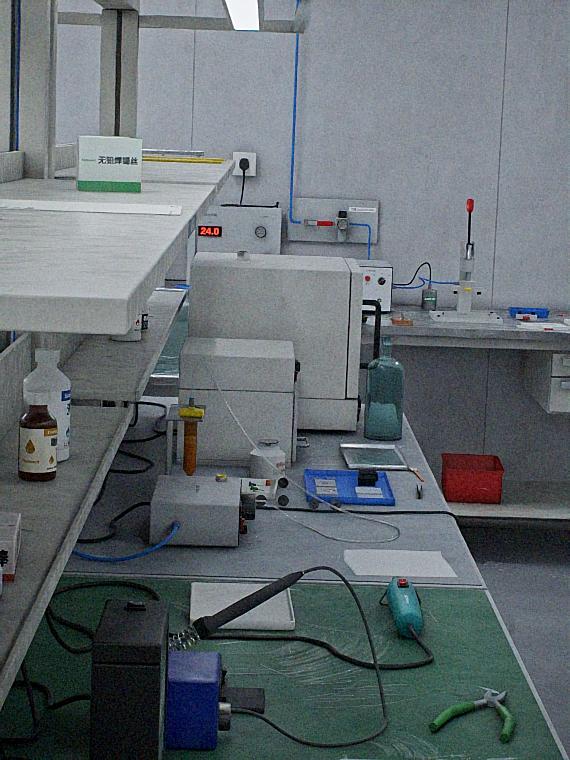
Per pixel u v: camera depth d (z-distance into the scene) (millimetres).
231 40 6447
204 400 3612
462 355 6631
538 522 6730
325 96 6482
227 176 3424
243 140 6502
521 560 6205
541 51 6468
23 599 1570
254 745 2012
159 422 4126
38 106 2563
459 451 6686
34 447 2066
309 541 3005
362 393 6648
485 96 6489
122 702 1743
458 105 6493
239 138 6500
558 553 6329
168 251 1318
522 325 5979
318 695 2196
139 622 1807
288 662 2326
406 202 6543
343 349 4014
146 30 6438
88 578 2710
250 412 3617
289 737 2029
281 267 4015
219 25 4330
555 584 5893
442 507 3316
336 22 6443
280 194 6533
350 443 3882
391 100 6487
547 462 6697
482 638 2470
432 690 2233
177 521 2917
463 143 6514
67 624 2452
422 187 6536
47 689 2159
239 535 2994
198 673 1996
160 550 2903
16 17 2632
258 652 2365
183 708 1979
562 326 5950
